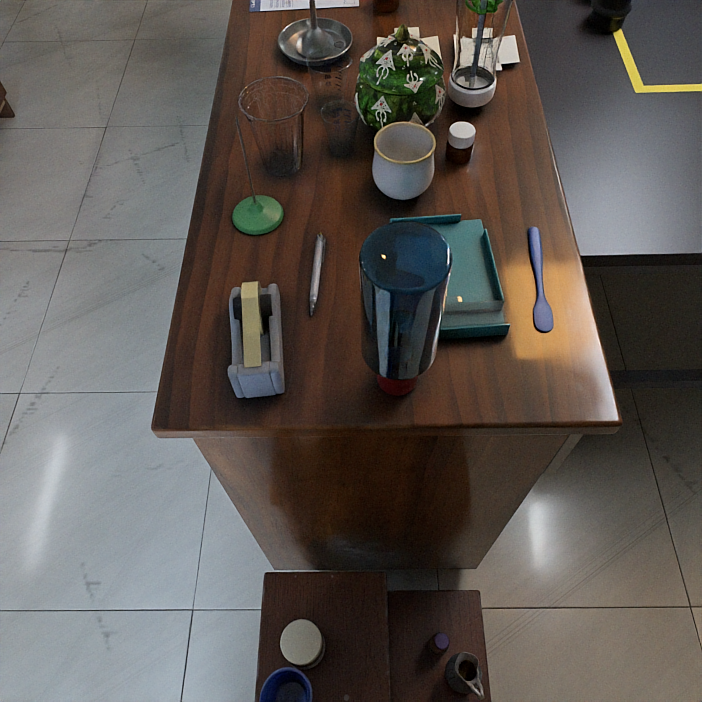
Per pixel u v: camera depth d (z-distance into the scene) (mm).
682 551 1503
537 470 862
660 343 1822
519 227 844
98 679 1379
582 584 1467
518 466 849
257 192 890
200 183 902
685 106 1293
